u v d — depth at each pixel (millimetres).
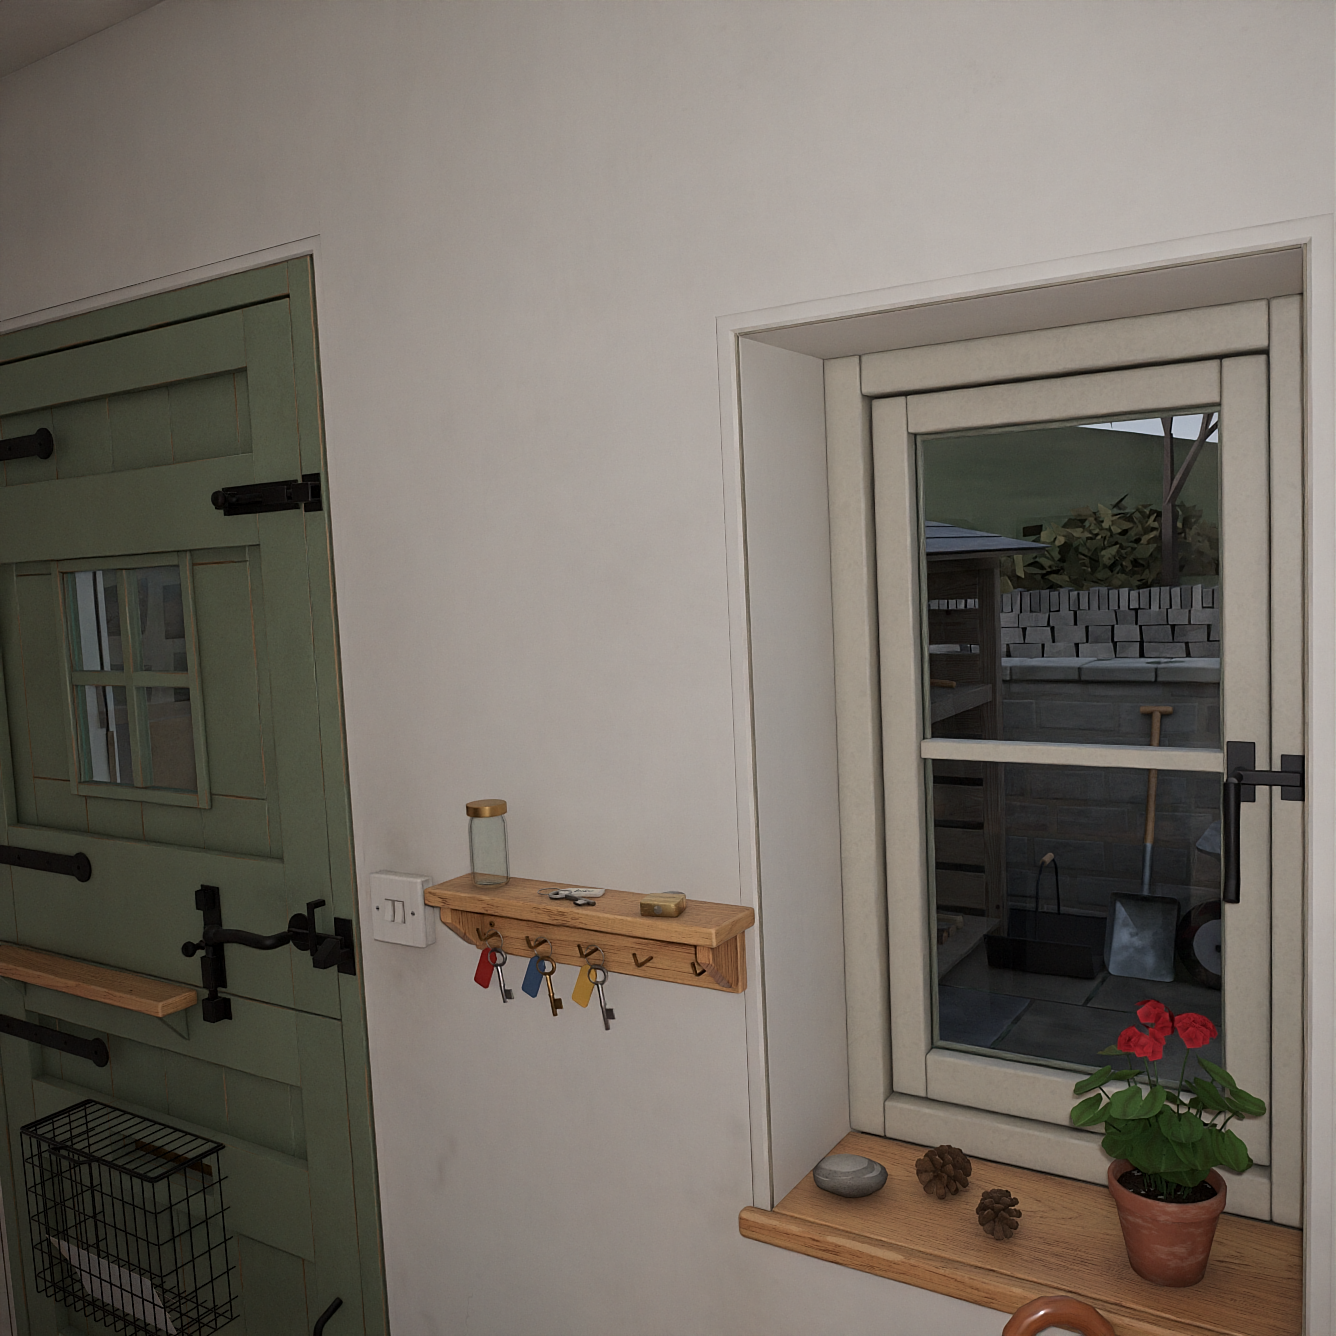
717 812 1273
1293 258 975
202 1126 1845
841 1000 1430
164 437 1732
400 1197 1591
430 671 1470
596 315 1293
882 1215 1259
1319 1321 1007
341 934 1594
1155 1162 1072
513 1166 1478
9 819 2022
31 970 1905
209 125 1584
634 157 1248
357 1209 1637
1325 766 966
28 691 1983
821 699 1378
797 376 1321
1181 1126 1085
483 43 1335
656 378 1261
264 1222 1753
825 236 1146
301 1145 1725
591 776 1356
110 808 1892
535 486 1358
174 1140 1797
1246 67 945
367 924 1576
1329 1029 983
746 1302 1314
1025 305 1120
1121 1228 1212
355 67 1439
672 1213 1356
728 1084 1299
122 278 1711
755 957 1265
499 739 1422
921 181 1092
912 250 1103
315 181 1492
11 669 2003
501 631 1404
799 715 1331
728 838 1269
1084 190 1019
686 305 1233
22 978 1917
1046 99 1027
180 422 1710
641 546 1291
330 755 1575
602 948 1346
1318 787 969
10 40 1696
